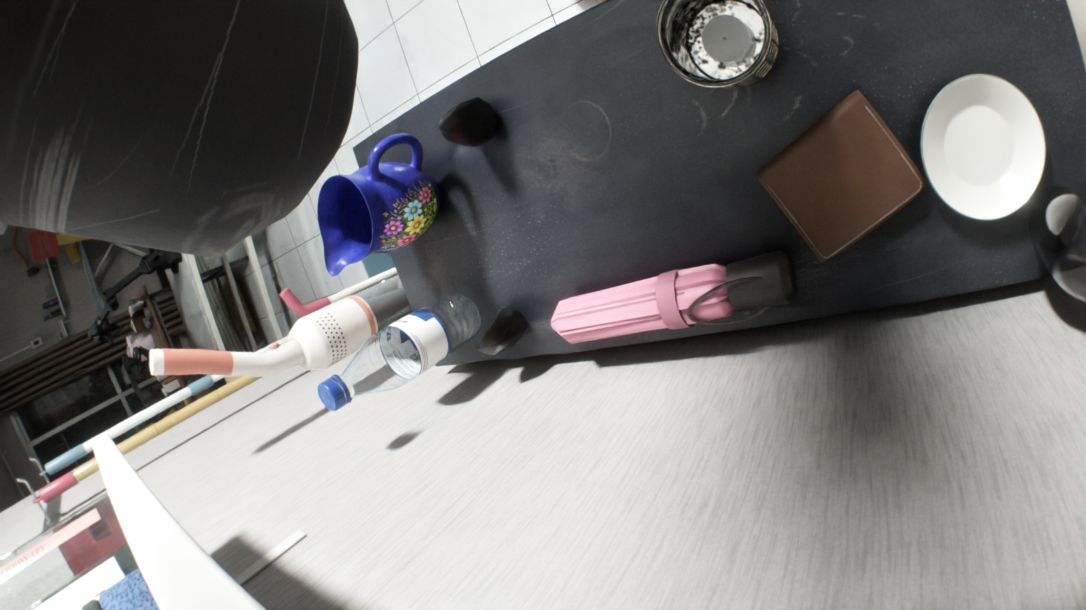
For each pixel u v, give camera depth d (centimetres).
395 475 43.1
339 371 95.6
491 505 33.8
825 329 40.8
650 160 42.7
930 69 27.7
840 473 23.6
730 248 41.7
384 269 187.1
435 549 30.3
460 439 46.7
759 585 19.0
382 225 47.9
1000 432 19.3
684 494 27.8
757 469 27.3
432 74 159.2
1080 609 8.3
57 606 13.3
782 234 38.8
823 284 38.2
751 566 20.3
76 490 68.7
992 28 23.6
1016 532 13.5
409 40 159.0
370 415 62.4
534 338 56.8
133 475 16.0
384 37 164.1
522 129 48.2
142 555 8.9
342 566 30.7
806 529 21.0
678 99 39.4
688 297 40.2
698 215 42.2
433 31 152.7
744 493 25.7
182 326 395.9
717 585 20.1
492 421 48.5
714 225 41.7
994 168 26.7
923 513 17.9
